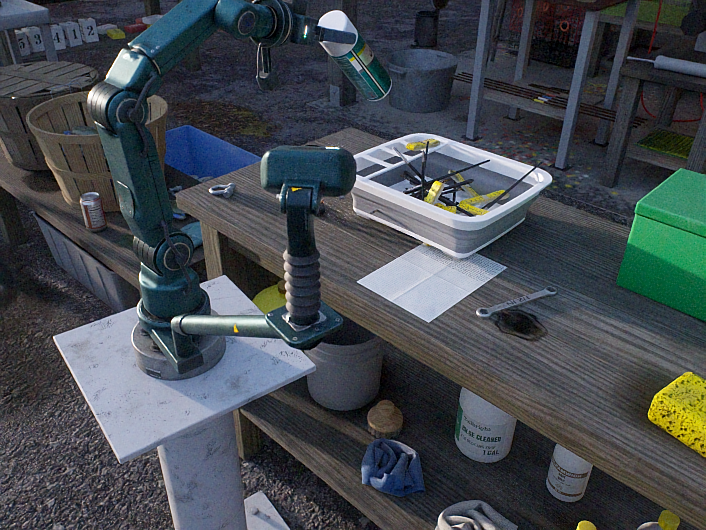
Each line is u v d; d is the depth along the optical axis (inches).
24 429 77.56
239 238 52.83
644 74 118.83
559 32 204.02
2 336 91.69
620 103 125.28
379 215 51.66
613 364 39.32
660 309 44.01
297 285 23.91
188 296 39.31
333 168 23.07
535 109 141.95
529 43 156.64
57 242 100.52
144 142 33.09
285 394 70.77
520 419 41.37
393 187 57.43
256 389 40.12
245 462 73.75
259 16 34.60
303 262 23.39
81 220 86.44
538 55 208.90
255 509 67.58
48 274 104.86
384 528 57.56
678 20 181.66
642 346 40.75
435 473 62.20
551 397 36.89
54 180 96.20
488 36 142.48
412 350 46.23
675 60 117.68
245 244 52.54
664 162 127.42
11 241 111.23
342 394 67.25
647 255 43.80
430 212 46.81
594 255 49.66
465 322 42.53
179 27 33.24
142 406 38.82
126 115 32.19
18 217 110.50
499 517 56.97
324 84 188.17
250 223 53.14
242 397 39.53
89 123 95.66
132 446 36.28
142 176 34.20
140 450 36.16
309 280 23.96
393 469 60.26
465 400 61.23
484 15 139.66
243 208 55.29
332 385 66.69
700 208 42.02
